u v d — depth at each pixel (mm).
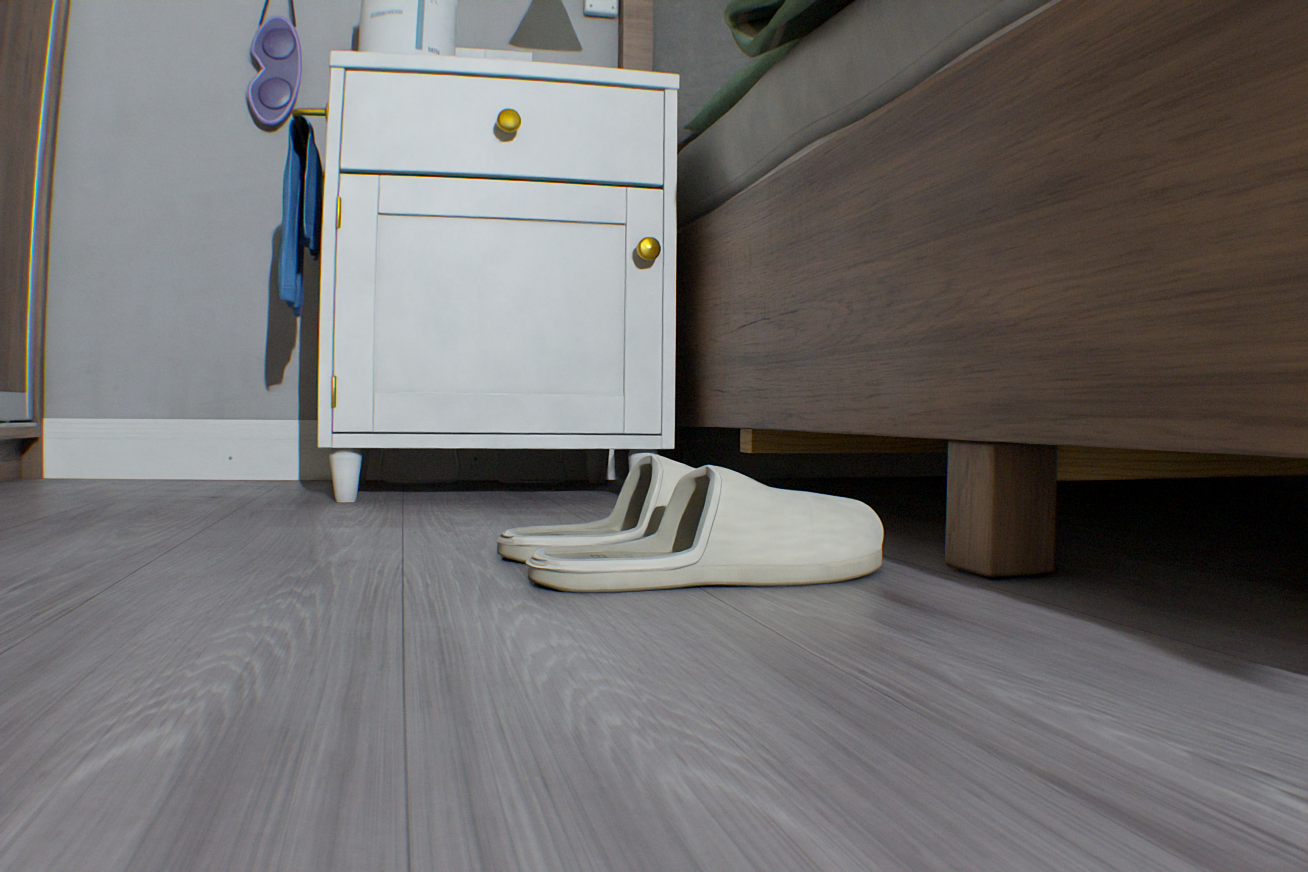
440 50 1417
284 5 1536
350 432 1224
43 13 1348
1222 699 353
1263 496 1321
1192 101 439
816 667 429
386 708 358
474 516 1051
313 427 1558
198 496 1209
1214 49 421
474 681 401
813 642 478
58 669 380
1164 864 218
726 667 430
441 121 1179
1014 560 651
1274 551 756
